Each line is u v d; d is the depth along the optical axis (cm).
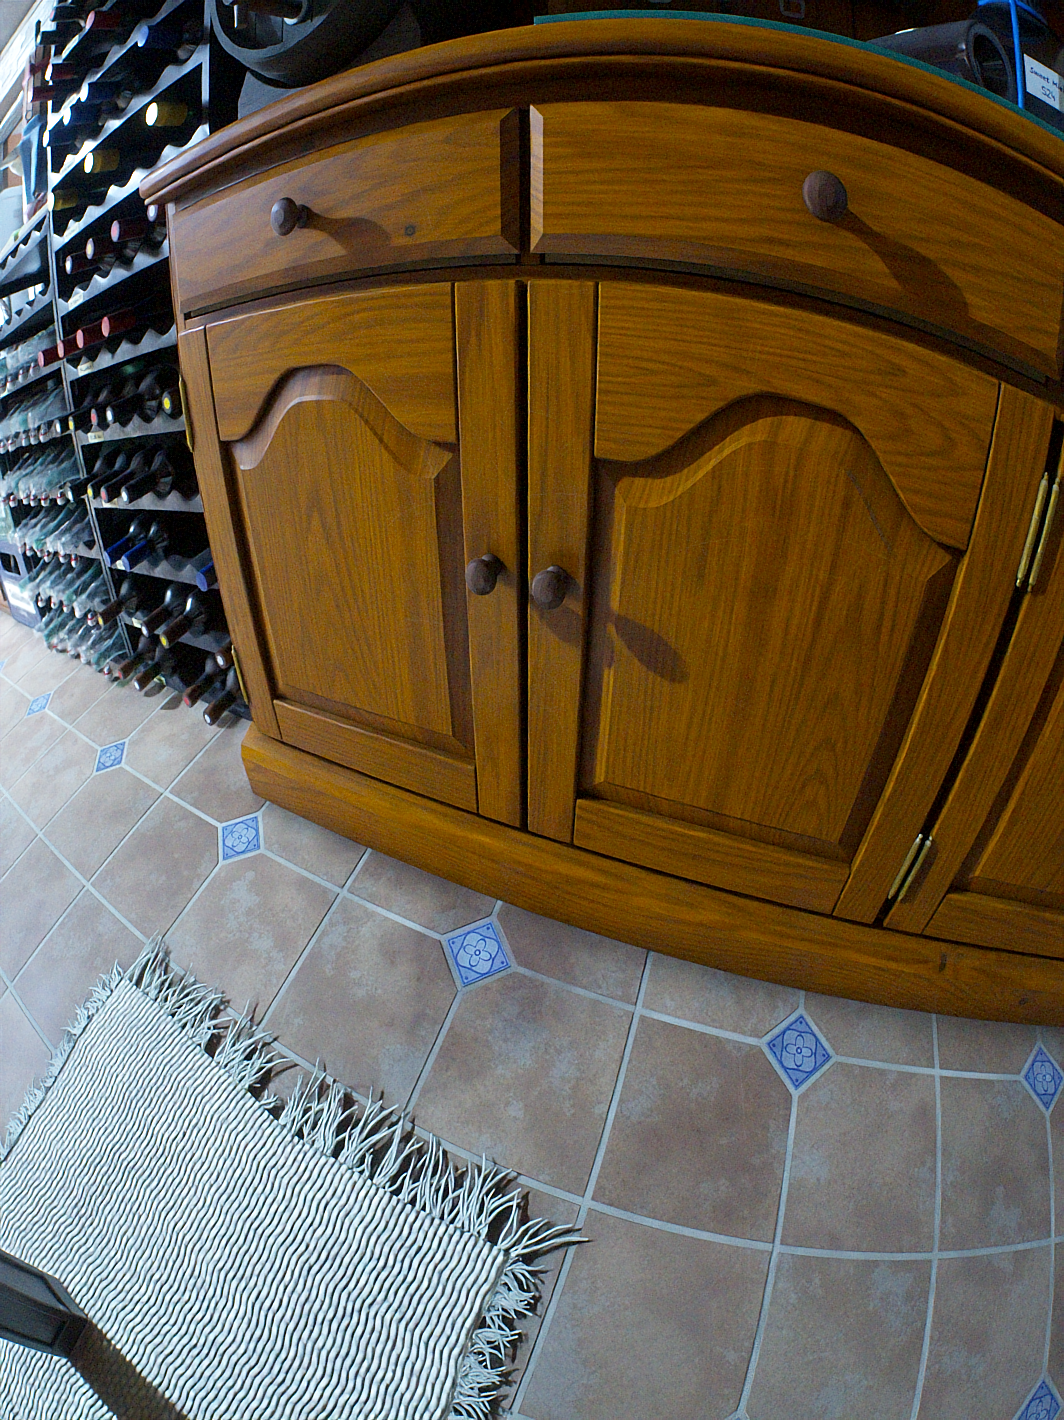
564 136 34.1
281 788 87.5
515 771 68.2
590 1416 31.4
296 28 34.4
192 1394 26.9
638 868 69.7
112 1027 57.4
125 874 77.6
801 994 65.2
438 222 40.9
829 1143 49.9
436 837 76.9
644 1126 54.9
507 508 52.4
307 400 54.5
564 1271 43.4
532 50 29.4
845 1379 28.8
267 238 46.0
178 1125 50.0
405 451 54.0
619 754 61.6
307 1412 29.1
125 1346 28.1
